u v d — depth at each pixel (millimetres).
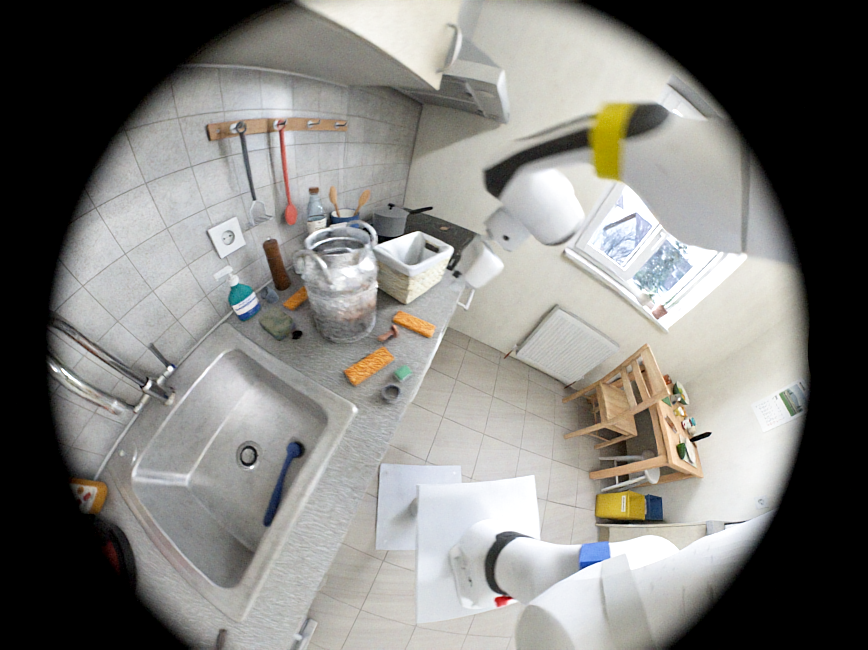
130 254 145
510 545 255
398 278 558
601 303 1134
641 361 1259
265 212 393
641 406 881
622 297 1027
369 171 705
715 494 518
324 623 494
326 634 455
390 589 697
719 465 583
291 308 504
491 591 232
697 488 671
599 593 78
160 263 212
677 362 1071
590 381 1674
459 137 766
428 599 264
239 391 471
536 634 72
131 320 184
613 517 969
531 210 233
